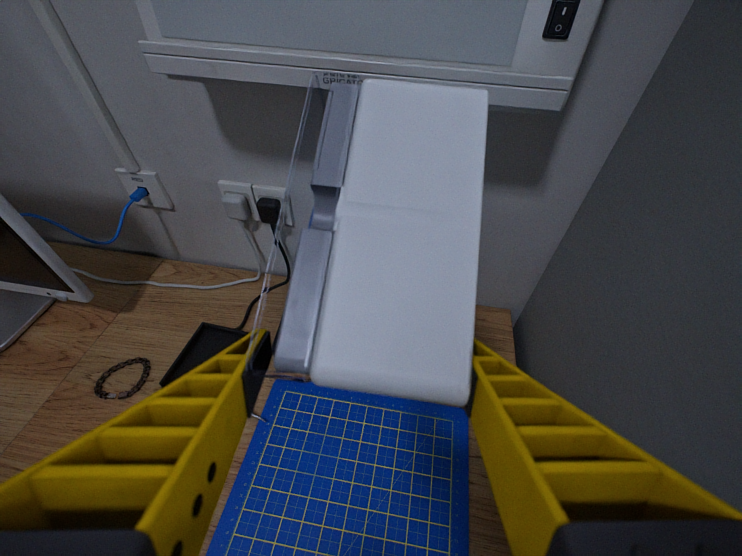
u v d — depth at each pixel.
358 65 0.312
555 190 0.473
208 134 0.499
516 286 0.620
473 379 0.096
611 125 0.402
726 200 0.245
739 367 0.219
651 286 0.309
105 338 0.587
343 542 0.410
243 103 0.457
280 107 0.452
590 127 0.407
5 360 0.556
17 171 0.619
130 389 0.529
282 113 0.458
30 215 0.504
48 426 0.490
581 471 0.066
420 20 0.304
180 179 0.569
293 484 0.449
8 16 0.426
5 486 0.059
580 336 0.421
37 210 0.689
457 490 0.449
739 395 0.216
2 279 0.512
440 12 0.298
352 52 0.328
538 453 0.077
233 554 0.400
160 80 0.453
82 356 0.564
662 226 0.306
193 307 0.635
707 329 0.246
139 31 0.413
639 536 0.054
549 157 0.441
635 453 0.071
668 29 0.332
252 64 0.327
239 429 0.092
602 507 0.070
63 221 0.700
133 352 0.571
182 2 0.324
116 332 0.596
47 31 0.417
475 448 0.486
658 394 0.283
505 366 0.100
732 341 0.226
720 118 0.260
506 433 0.076
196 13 0.328
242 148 0.507
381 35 0.316
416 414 0.514
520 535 0.068
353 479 0.455
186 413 0.081
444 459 0.474
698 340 0.252
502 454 0.078
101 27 0.417
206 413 0.081
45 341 0.580
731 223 0.239
